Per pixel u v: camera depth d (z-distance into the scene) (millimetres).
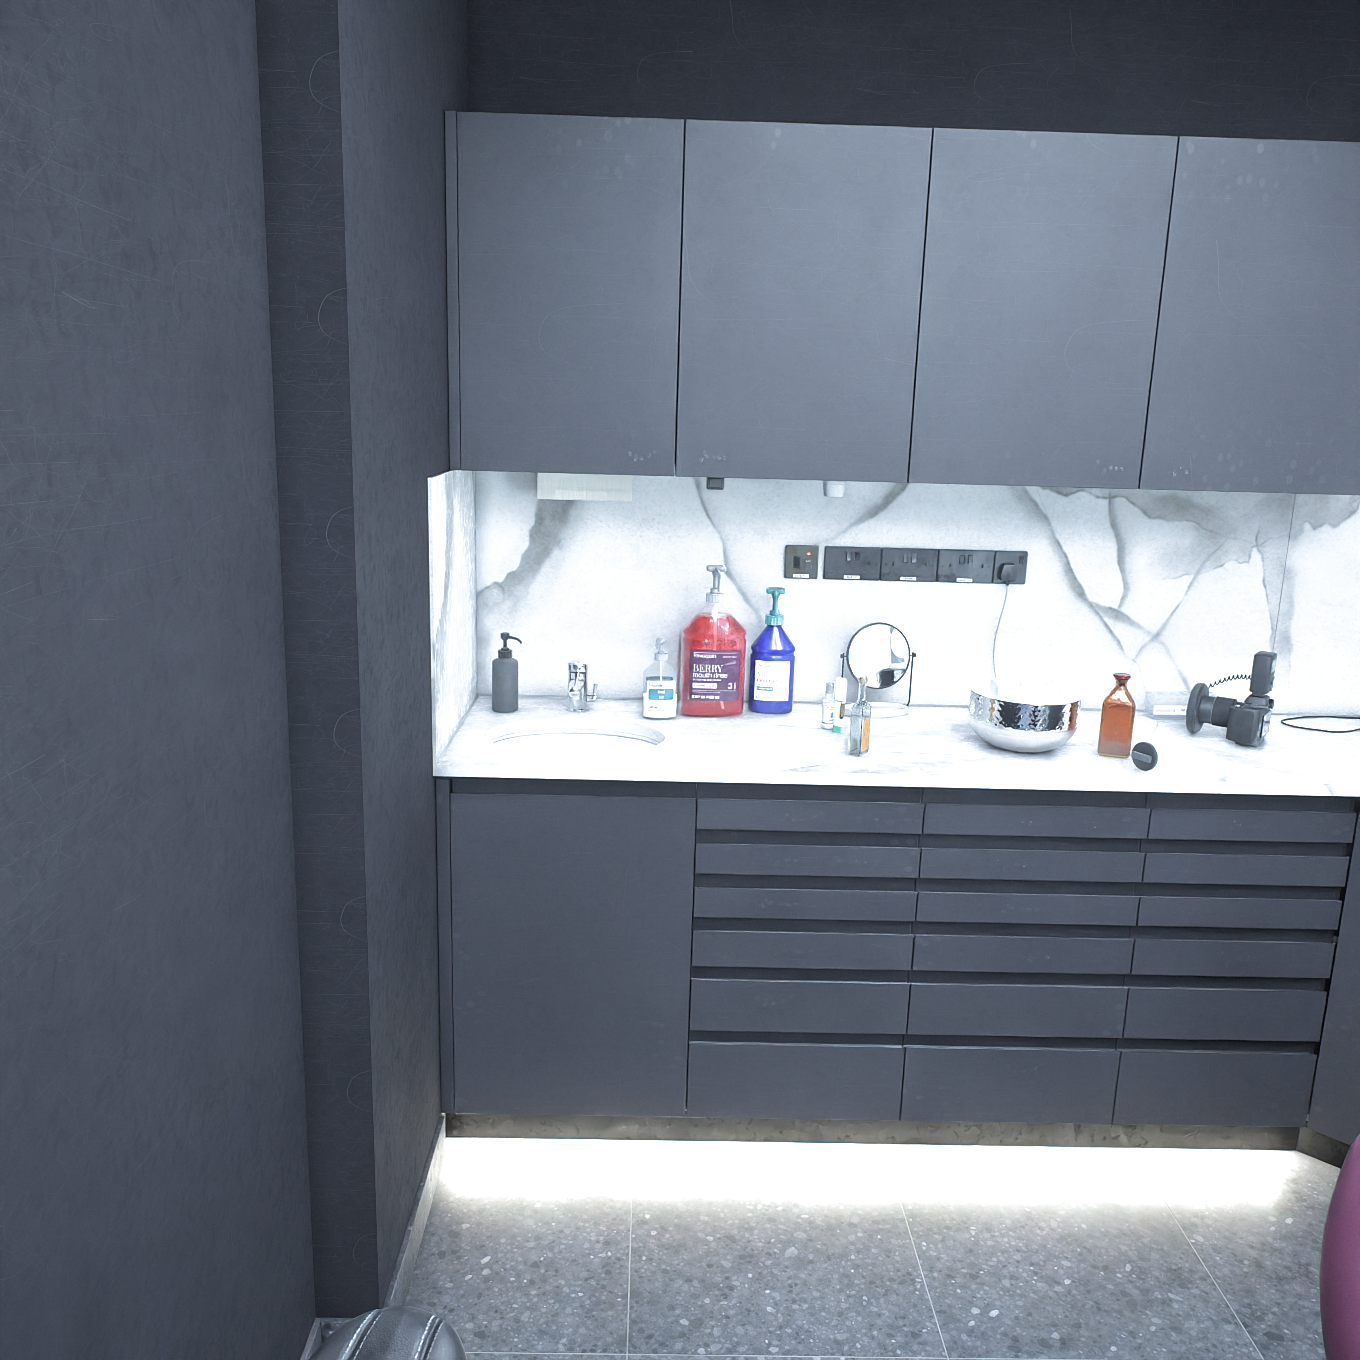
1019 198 2613
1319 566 3162
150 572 1397
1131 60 2885
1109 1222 2675
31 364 1120
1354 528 3140
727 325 2664
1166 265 2650
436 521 2538
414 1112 2498
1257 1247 2608
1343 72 2898
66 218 1179
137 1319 1411
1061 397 2711
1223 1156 2923
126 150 1308
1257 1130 2939
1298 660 3219
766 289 2648
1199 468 2751
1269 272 2656
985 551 3130
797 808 2669
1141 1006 2792
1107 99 2904
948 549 3129
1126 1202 2744
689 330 2665
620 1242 2566
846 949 2748
